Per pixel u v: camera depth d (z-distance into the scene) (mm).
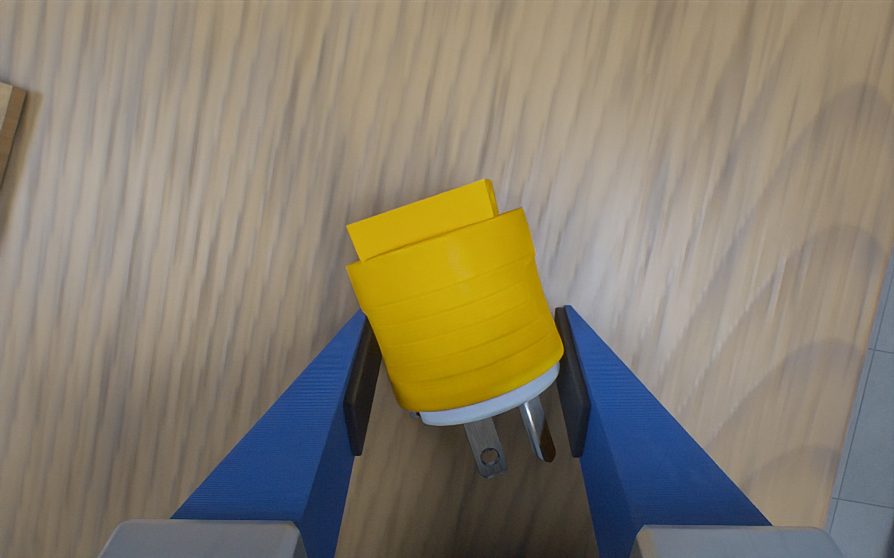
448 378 95
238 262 130
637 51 127
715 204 131
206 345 132
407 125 128
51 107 127
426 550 137
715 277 132
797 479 137
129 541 66
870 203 131
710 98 128
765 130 129
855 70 128
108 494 135
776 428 135
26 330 131
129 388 133
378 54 127
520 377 96
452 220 94
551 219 130
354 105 128
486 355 94
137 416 133
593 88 128
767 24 127
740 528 66
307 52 127
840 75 128
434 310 92
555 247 131
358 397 100
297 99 127
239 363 132
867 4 127
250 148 128
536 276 103
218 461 134
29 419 133
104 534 136
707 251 131
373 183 129
